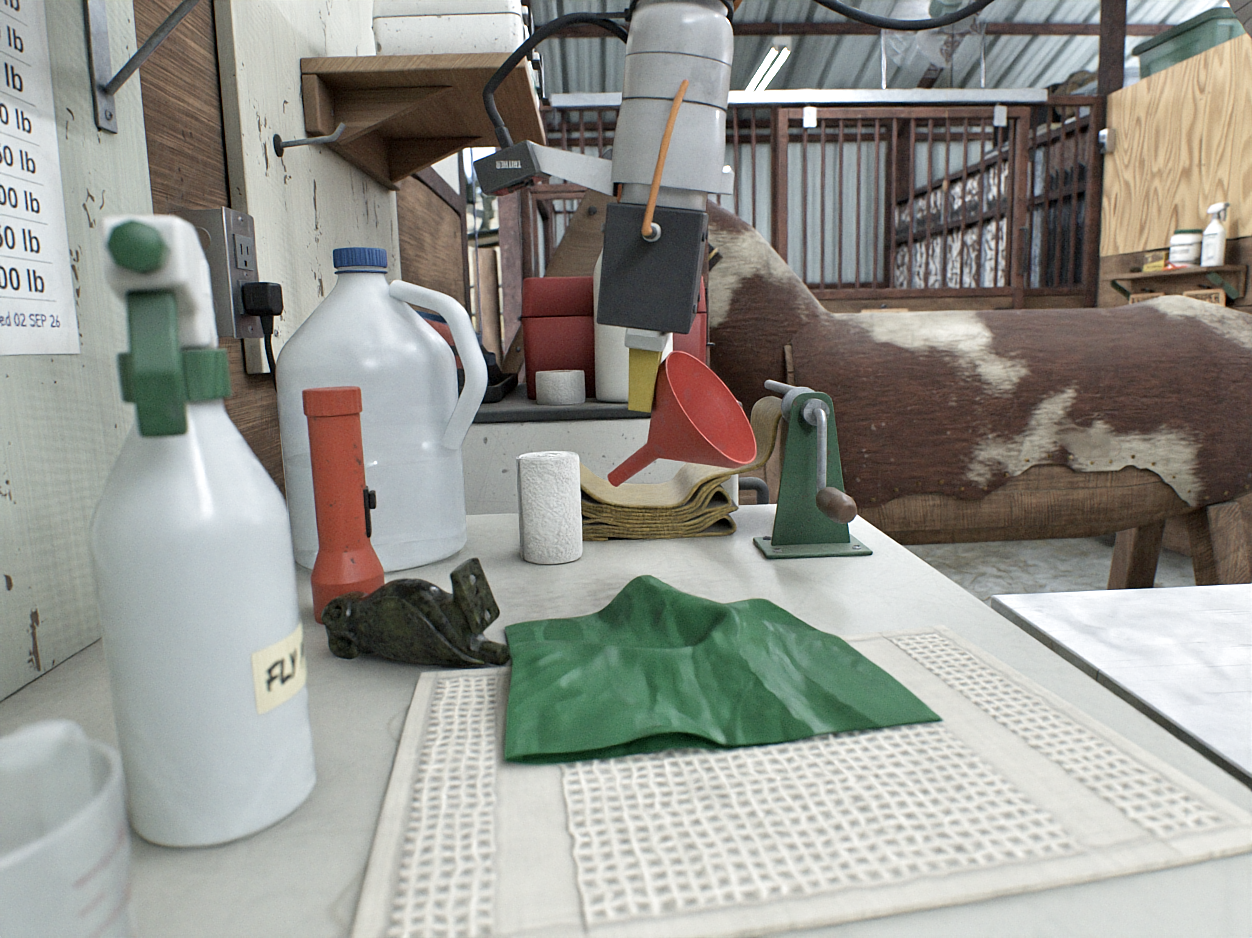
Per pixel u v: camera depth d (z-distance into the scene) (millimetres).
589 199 1907
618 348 938
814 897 264
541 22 5758
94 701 431
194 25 713
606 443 937
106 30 538
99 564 287
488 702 414
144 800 299
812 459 682
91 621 512
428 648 456
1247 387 1893
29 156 464
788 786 330
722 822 307
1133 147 3887
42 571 467
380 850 295
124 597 324
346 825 316
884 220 7301
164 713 344
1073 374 1879
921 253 6633
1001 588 3284
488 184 535
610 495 769
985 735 365
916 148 7229
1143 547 2263
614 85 6535
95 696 437
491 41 978
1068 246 4562
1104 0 4039
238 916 266
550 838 300
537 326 1018
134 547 280
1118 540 2330
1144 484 1911
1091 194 4166
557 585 614
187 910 269
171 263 261
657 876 277
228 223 669
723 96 508
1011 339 1916
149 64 636
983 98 3978
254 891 278
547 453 686
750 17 5784
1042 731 366
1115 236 4060
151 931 259
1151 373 1885
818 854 286
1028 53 6270
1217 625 629
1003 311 1975
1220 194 3347
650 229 461
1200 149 3447
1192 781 321
